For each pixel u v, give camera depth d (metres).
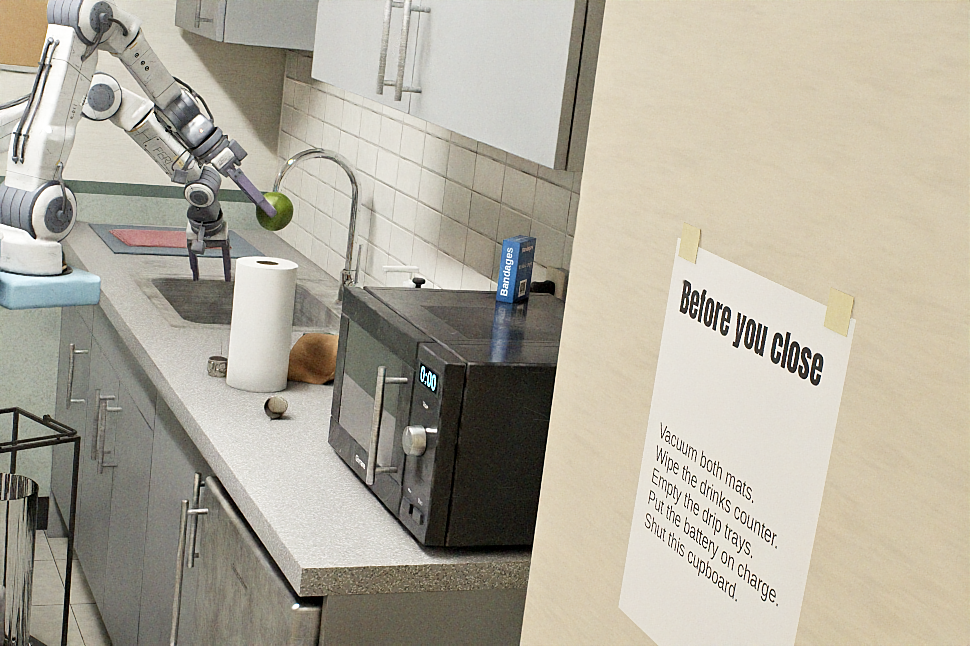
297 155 3.630
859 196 0.933
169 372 3.010
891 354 0.902
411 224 3.558
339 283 3.749
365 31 2.870
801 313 0.983
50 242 2.643
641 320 1.171
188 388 2.920
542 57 2.175
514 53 2.262
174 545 3.044
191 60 4.466
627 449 1.185
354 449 2.520
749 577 1.028
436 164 3.427
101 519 3.778
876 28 0.922
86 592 4.237
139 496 3.367
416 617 2.223
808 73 0.984
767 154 1.023
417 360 2.274
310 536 2.259
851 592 0.930
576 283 1.271
